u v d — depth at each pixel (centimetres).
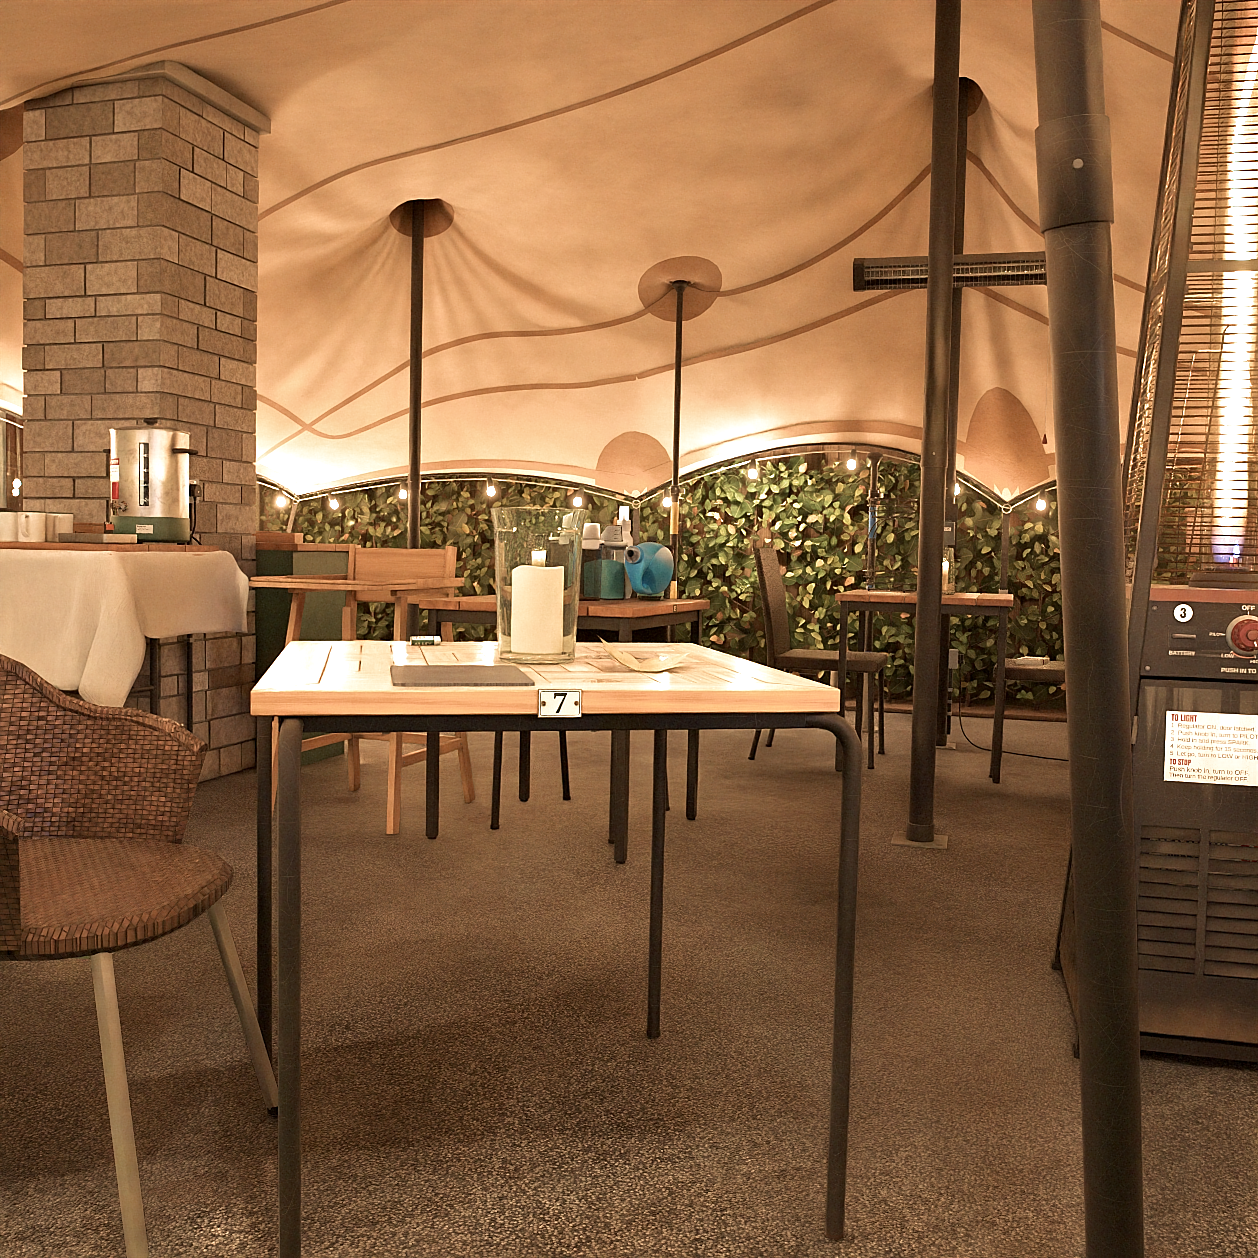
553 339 637.9
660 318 624.1
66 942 142.7
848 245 589.8
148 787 188.5
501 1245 155.4
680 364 606.7
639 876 334.4
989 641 683.4
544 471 710.0
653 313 621.8
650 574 374.9
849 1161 179.1
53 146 423.9
